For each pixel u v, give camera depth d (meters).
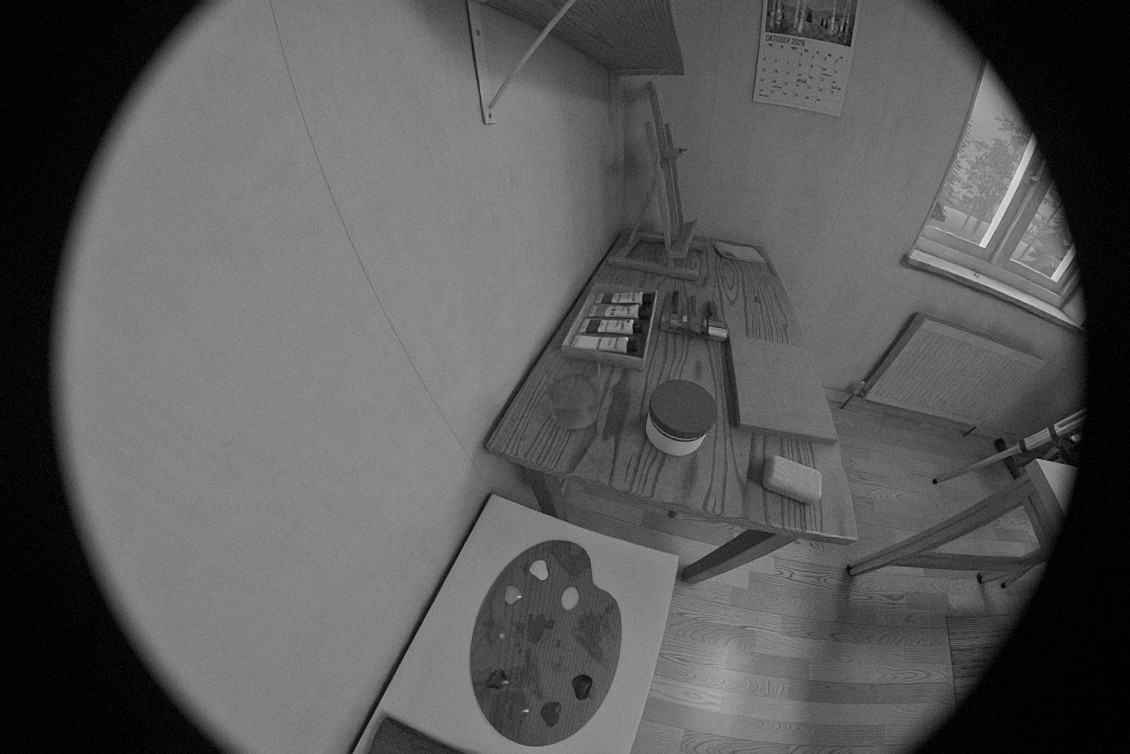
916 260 0.715
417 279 0.278
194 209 0.092
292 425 0.180
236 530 0.136
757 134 0.753
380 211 0.216
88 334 0.054
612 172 0.871
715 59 0.644
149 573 0.075
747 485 0.365
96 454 0.058
